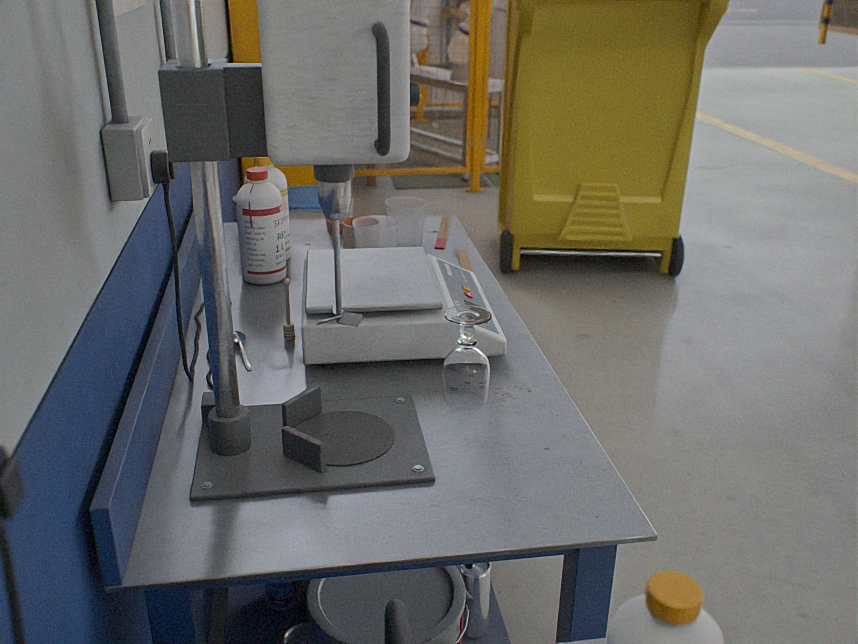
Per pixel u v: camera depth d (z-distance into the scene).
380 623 1.261
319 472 1.070
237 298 1.617
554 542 0.960
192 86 0.900
